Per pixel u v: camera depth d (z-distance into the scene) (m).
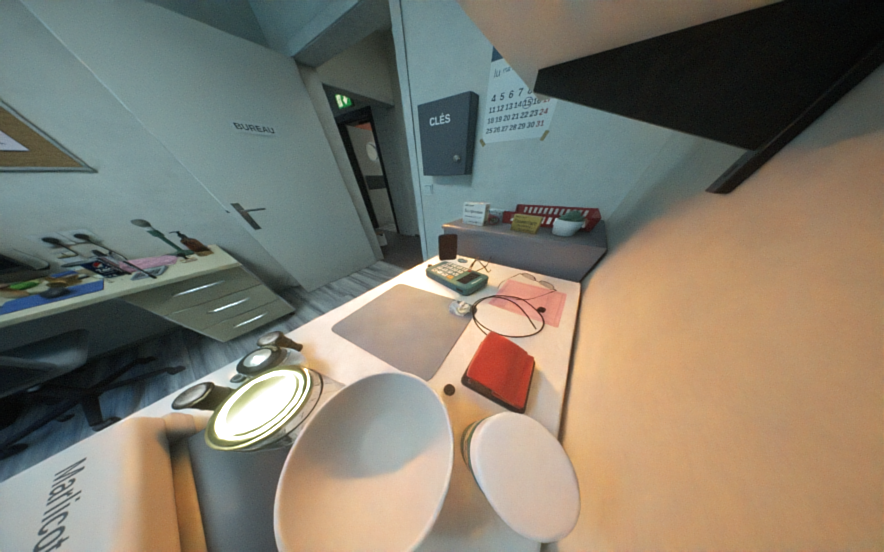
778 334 0.106
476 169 0.952
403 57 0.797
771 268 0.127
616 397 0.195
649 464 0.132
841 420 0.075
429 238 1.518
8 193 0.790
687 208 0.265
